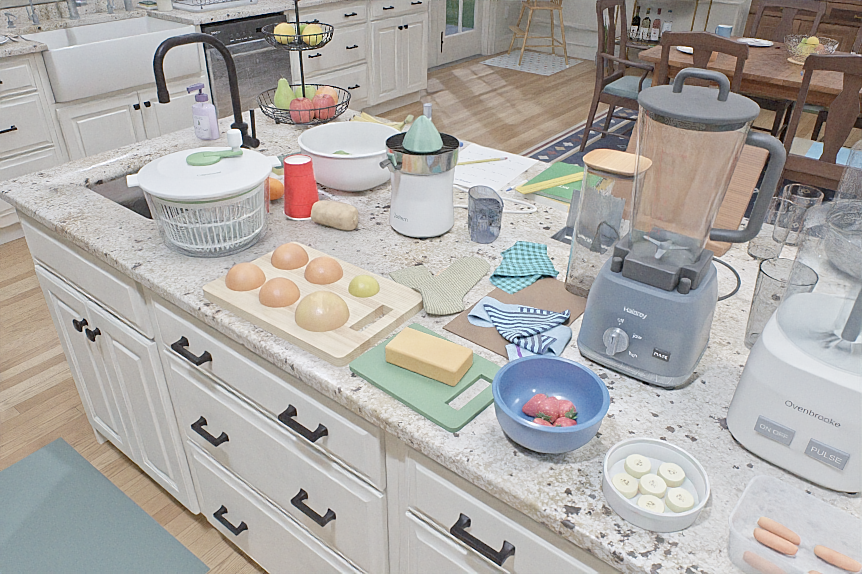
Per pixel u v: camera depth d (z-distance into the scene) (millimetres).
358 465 1085
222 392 1316
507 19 7078
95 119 3348
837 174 3042
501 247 1395
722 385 1023
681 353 968
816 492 843
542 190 1581
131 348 1522
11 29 3303
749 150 1367
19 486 1971
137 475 2030
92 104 3308
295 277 1238
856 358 815
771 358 830
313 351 1066
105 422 1923
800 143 3360
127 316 1458
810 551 767
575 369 945
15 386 2370
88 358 1767
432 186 1352
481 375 1025
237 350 1197
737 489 846
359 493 1132
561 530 809
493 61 6768
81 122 3297
